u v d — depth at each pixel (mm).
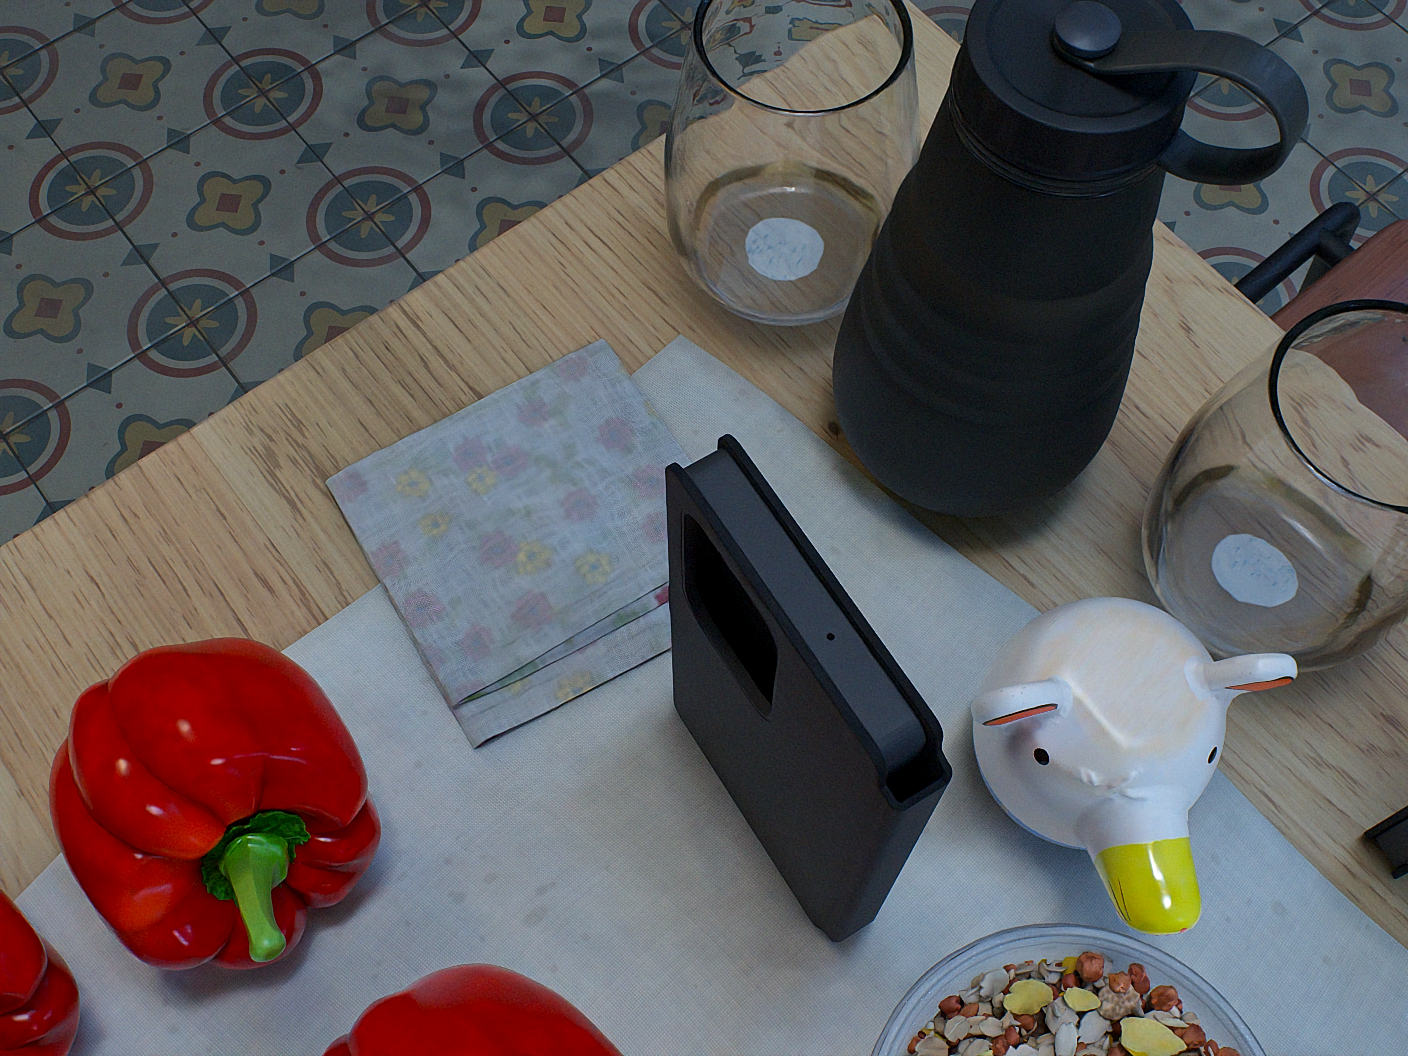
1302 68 1570
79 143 1522
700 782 477
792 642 316
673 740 483
